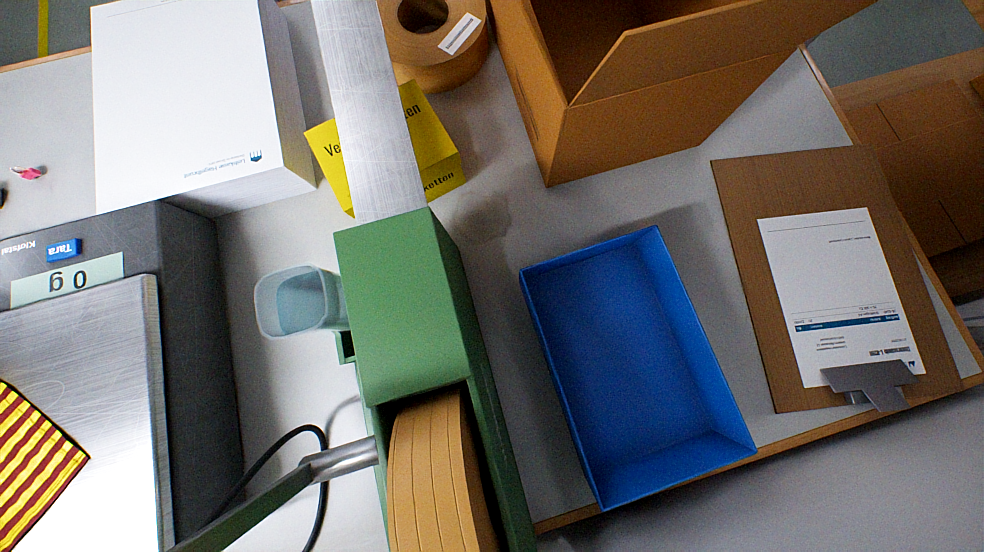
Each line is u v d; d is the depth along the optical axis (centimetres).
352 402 38.1
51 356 29.2
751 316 39.8
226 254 41.9
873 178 43.5
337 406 38.0
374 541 35.2
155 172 37.2
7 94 46.9
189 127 38.4
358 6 35.0
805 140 45.0
